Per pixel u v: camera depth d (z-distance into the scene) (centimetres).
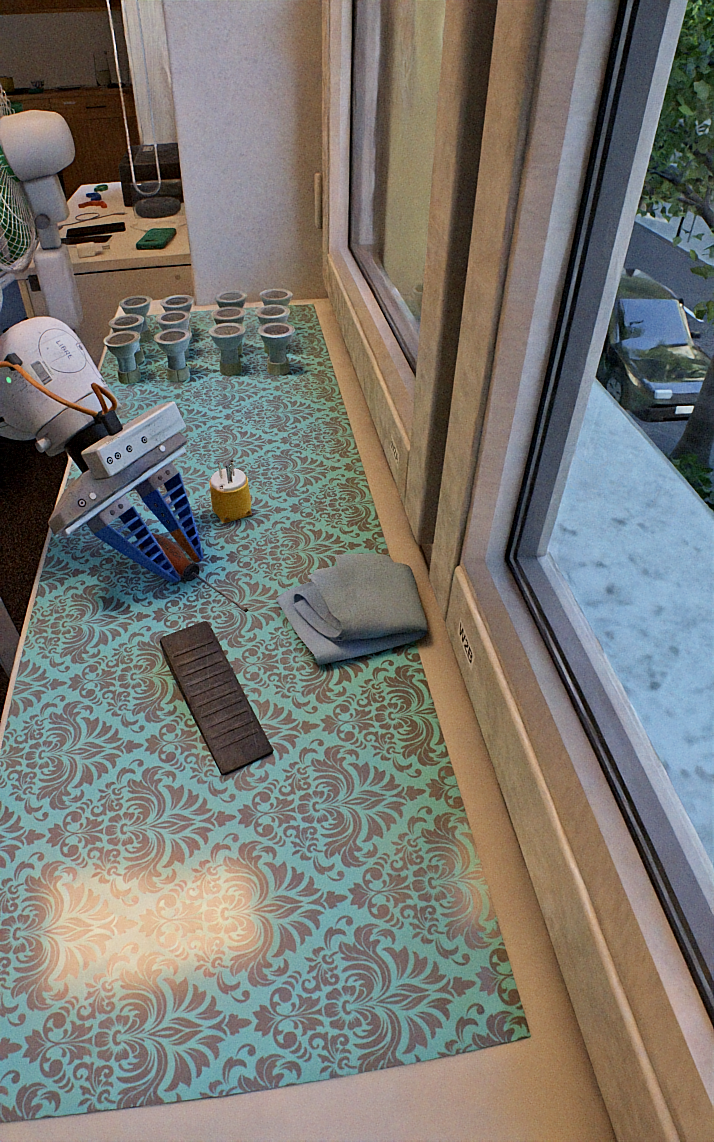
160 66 297.6
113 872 39.9
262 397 84.7
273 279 108.2
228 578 60.1
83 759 45.8
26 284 137.2
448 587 48.6
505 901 39.8
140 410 81.8
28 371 48.8
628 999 26.1
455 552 46.0
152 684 51.1
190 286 145.3
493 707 40.7
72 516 50.6
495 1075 32.4
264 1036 33.4
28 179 102.4
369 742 48.1
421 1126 30.5
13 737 46.7
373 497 69.9
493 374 36.0
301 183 97.9
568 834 31.8
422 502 54.4
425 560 63.1
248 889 39.7
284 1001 34.9
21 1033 32.5
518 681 38.4
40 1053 31.8
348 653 52.8
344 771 46.3
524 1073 32.4
